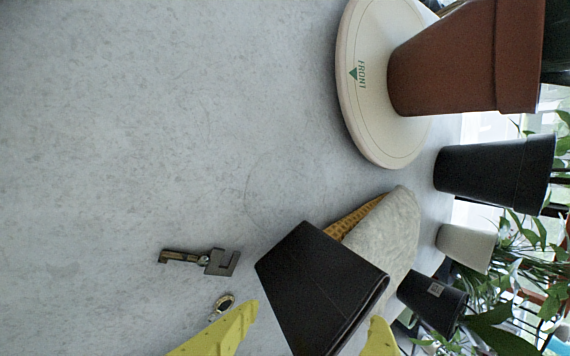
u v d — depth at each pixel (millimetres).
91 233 100
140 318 120
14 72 73
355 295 99
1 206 77
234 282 158
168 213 122
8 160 77
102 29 89
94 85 92
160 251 123
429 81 155
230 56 129
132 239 112
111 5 89
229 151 139
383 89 193
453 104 155
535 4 83
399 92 185
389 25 184
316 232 163
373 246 176
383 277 100
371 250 173
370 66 176
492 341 230
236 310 78
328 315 96
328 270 122
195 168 128
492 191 285
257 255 167
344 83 161
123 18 93
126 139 104
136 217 112
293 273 134
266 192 162
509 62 103
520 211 265
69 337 98
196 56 117
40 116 81
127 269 113
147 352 125
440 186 371
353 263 117
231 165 142
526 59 96
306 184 186
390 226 200
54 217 90
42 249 88
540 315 315
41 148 83
